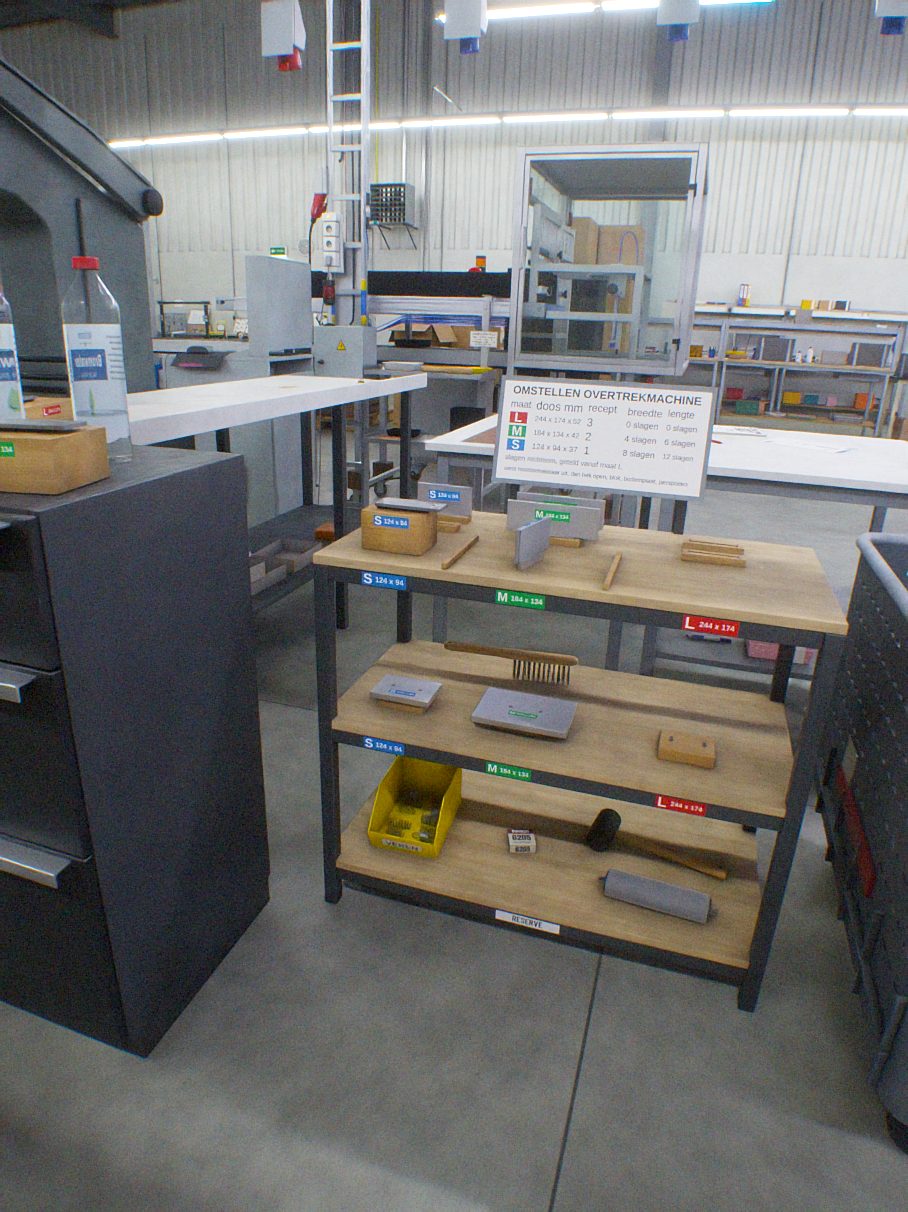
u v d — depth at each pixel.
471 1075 1.275
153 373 2.915
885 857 1.189
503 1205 1.074
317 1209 1.060
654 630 2.361
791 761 1.399
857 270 11.065
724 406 12.273
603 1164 1.134
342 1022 1.368
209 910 1.413
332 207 4.203
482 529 1.587
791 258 11.294
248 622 1.417
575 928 1.474
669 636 2.506
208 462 1.242
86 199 2.449
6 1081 1.221
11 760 1.055
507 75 11.700
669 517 2.237
